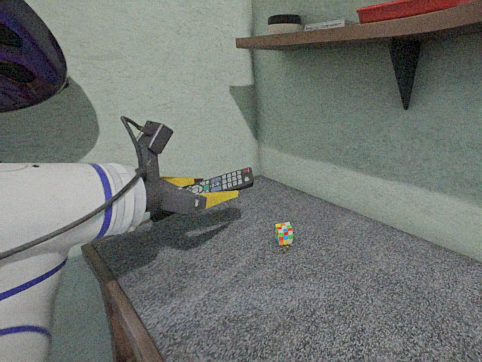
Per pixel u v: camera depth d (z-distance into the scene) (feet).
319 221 2.264
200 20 2.272
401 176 2.044
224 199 1.517
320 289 1.587
